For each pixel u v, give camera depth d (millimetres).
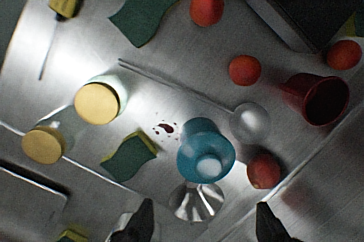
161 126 386
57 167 412
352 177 284
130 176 397
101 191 442
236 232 421
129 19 288
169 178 437
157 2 283
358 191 266
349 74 365
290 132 408
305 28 259
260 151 422
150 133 391
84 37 318
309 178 346
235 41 332
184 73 349
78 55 328
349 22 318
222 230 445
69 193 440
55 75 338
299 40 280
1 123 368
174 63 342
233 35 329
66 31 312
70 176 422
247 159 428
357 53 299
